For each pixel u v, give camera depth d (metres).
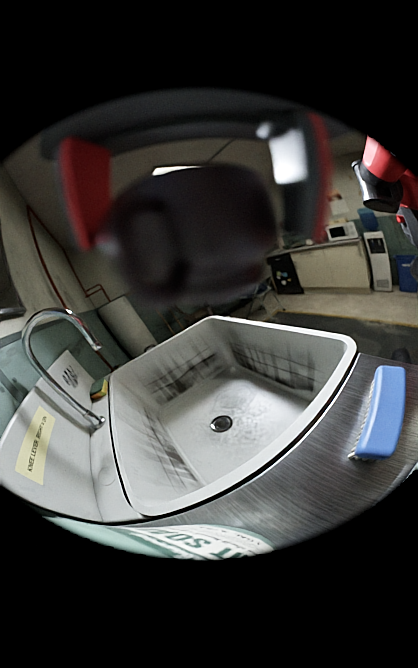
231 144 0.720
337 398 0.178
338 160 0.676
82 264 1.887
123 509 0.083
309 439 0.144
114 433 0.283
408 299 0.947
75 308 1.063
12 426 0.096
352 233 1.282
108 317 1.798
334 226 1.446
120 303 1.831
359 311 1.409
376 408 0.094
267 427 0.440
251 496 0.094
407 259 0.814
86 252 1.876
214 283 0.065
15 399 0.157
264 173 1.490
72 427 0.251
